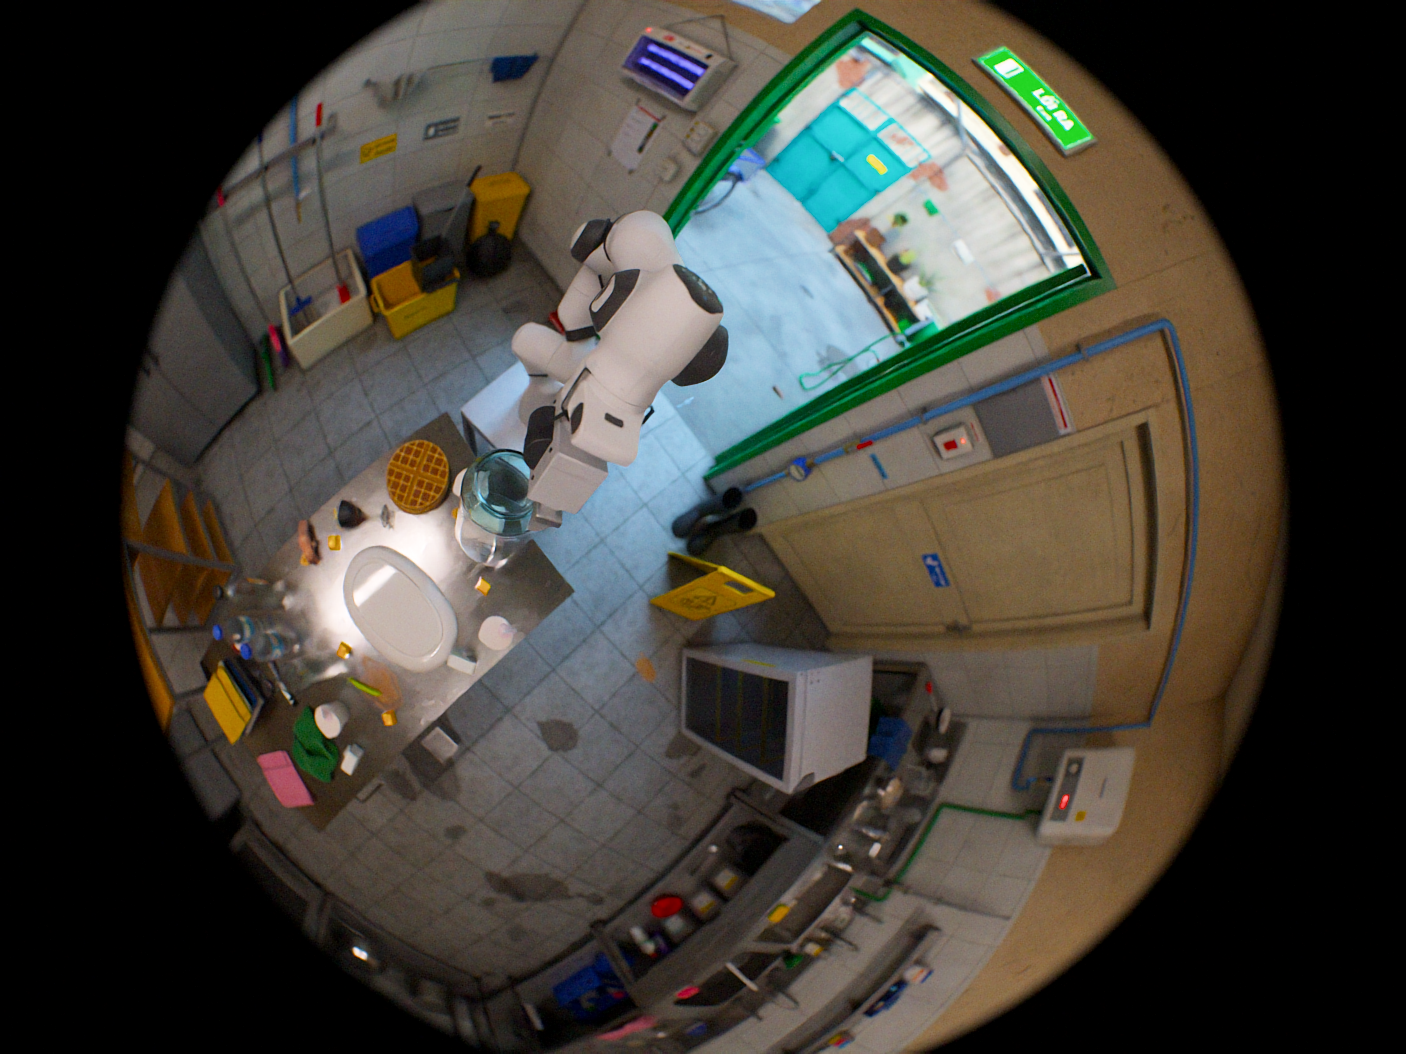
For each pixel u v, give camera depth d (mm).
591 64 677
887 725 1546
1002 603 1329
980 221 2591
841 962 685
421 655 636
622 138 971
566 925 1033
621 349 310
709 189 1089
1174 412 375
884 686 2216
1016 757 1252
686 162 952
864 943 786
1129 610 776
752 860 1436
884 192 3120
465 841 1004
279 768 281
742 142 845
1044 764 1062
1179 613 495
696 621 1936
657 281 287
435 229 1202
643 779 1576
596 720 1547
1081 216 333
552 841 1234
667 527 1963
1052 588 1088
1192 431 312
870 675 1336
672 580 1915
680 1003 537
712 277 2582
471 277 1588
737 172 2391
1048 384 704
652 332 298
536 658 1481
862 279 3948
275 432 887
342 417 1139
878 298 4045
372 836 720
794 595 2324
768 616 2185
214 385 428
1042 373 670
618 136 970
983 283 3121
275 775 259
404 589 648
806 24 315
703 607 1733
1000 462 963
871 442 1204
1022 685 1332
